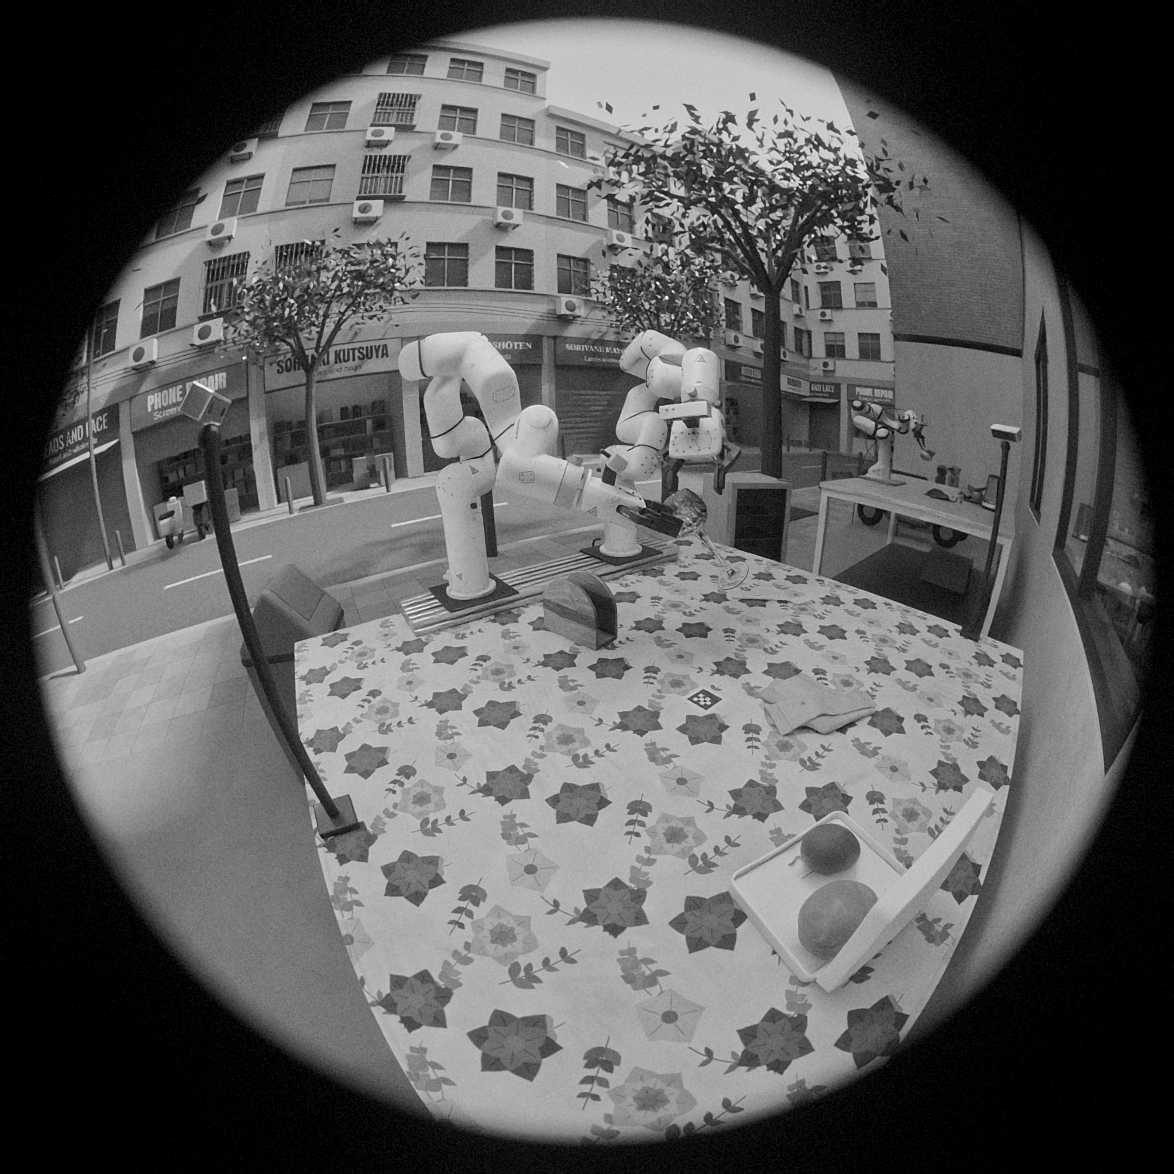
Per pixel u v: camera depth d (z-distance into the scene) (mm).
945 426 4898
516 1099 145
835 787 479
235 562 310
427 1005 230
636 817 480
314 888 933
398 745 596
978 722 519
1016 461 3972
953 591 2409
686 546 1502
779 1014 210
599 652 863
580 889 382
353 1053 432
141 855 706
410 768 551
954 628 838
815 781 498
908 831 375
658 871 400
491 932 324
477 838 445
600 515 685
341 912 311
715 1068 169
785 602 1047
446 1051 185
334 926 821
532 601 1092
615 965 291
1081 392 671
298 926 775
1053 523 986
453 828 457
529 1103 142
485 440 1001
